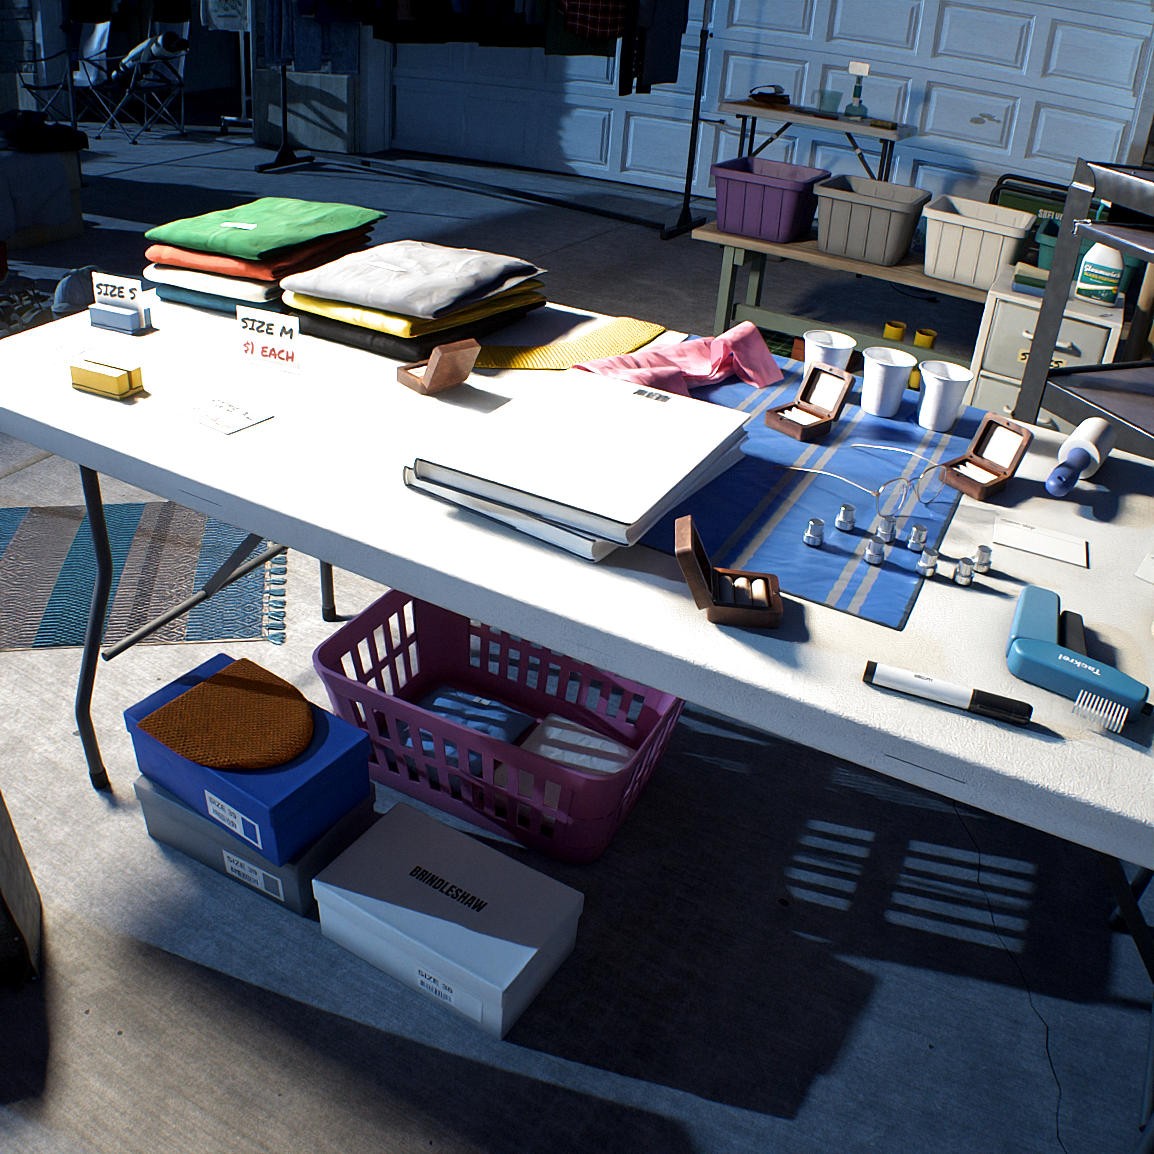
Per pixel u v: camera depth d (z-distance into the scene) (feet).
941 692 2.533
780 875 5.162
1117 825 2.238
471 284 4.532
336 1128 3.810
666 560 3.097
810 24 17.929
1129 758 2.392
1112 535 3.446
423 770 5.269
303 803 4.477
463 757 5.014
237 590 7.093
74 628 6.562
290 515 3.214
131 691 6.087
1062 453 3.849
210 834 4.754
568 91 20.896
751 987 4.545
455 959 4.154
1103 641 2.849
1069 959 4.689
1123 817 2.223
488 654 6.210
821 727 2.553
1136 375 5.853
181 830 4.904
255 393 4.027
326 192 18.988
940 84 17.254
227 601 6.965
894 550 3.236
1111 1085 4.053
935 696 2.542
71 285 12.245
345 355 4.445
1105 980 4.569
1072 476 3.593
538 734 5.755
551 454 3.303
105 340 4.501
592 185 20.916
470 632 6.221
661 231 16.882
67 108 28.389
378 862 4.591
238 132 25.717
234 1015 4.229
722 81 19.246
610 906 4.937
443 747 5.048
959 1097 4.032
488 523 3.225
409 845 4.696
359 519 3.198
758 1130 3.904
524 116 21.676
